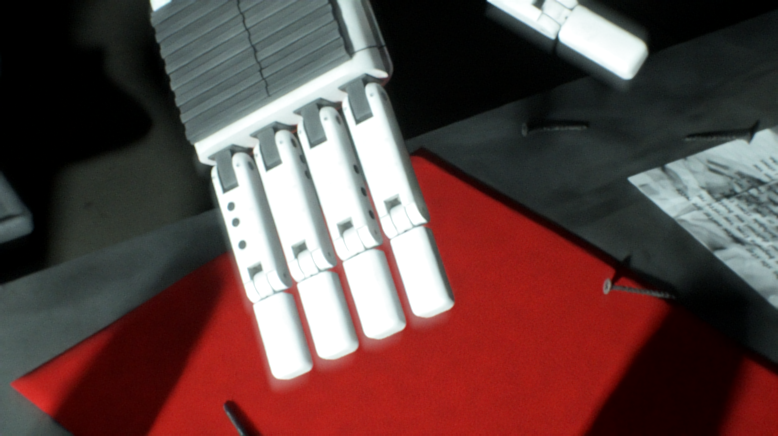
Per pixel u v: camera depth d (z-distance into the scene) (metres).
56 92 2.440
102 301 0.689
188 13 0.523
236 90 0.507
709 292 0.715
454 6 2.742
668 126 0.835
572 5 0.481
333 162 0.496
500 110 0.839
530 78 2.546
